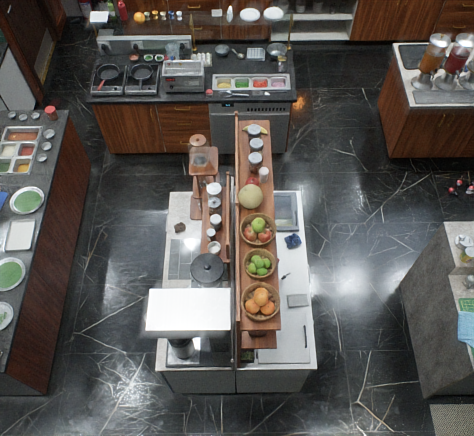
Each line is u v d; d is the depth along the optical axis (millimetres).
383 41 6138
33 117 4264
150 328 2431
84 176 4777
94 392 3876
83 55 6063
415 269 3978
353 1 5746
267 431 3715
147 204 4849
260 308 2383
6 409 3810
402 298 4296
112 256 4535
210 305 2495
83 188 4742
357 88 5725
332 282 4382
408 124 4580
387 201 4855
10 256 3530
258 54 4674
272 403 3825
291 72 4570
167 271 3459
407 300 4175
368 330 4140
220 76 4558
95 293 4335
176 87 4365
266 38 6049
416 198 4873
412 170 5064
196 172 3185
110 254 4547
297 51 6085
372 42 6149
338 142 5276
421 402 3824
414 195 4893
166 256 3524
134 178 5025
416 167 5086
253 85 4567
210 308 2486
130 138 4867
